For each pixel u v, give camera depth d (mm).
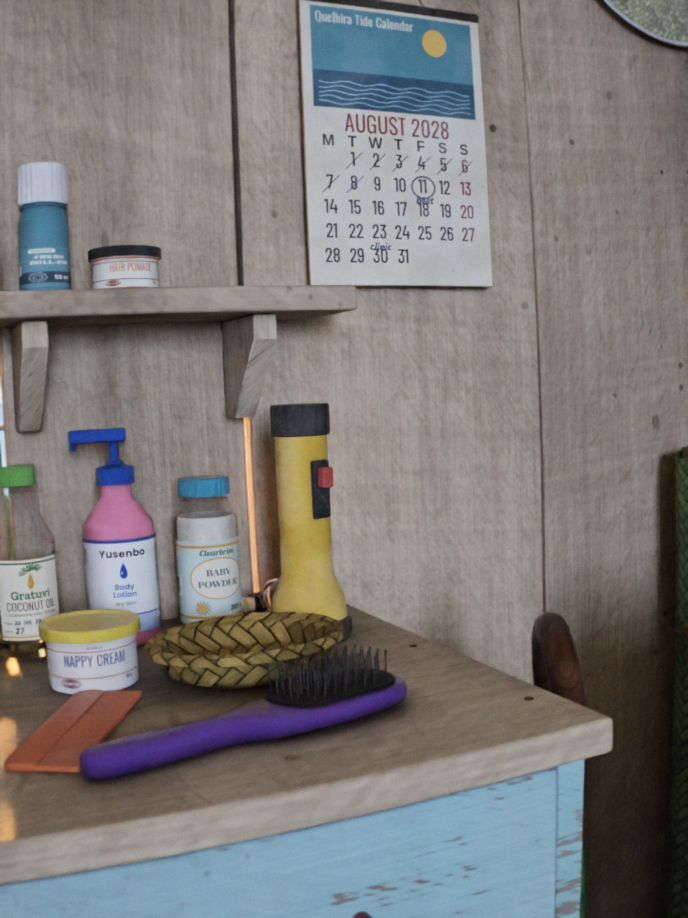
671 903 1224
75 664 749
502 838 637
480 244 1114
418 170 1077
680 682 1204
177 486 1010
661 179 1246
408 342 1108
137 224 976
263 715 641
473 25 1096
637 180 1229
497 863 637
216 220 1010
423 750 617
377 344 1093
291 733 639
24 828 512
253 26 1011
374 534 1104
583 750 645
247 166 1019
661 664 1290
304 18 1012
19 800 550
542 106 1164
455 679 763
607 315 1219
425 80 1075
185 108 988
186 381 1007
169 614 1013
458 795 621
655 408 1259
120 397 980
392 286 1096
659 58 1238
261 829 553
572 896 672
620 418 1235
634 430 1246
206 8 989
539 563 1198
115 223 967
